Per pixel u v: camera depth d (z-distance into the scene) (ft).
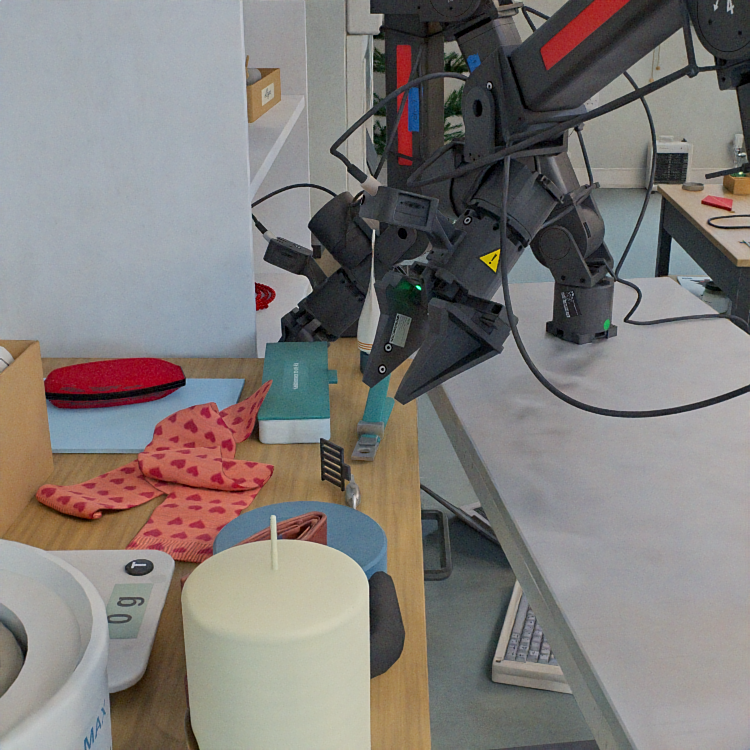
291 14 5.952
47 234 3.760
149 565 2.396
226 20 3.509
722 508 2.714
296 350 3.606
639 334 3.915
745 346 3.795
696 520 2.658
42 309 3.853
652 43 2.466
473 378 3.527
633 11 2.332
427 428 9.975
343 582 1.385
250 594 1.348
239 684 1.323
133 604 2.268
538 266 14.926
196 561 2.524
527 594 2.590
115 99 3.600
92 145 3.653
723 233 10.832
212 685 1.345
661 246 13.100
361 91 10.542
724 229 10.982
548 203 2.874
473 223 2.844
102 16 3.511
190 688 1.399
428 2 3.652
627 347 3.790
